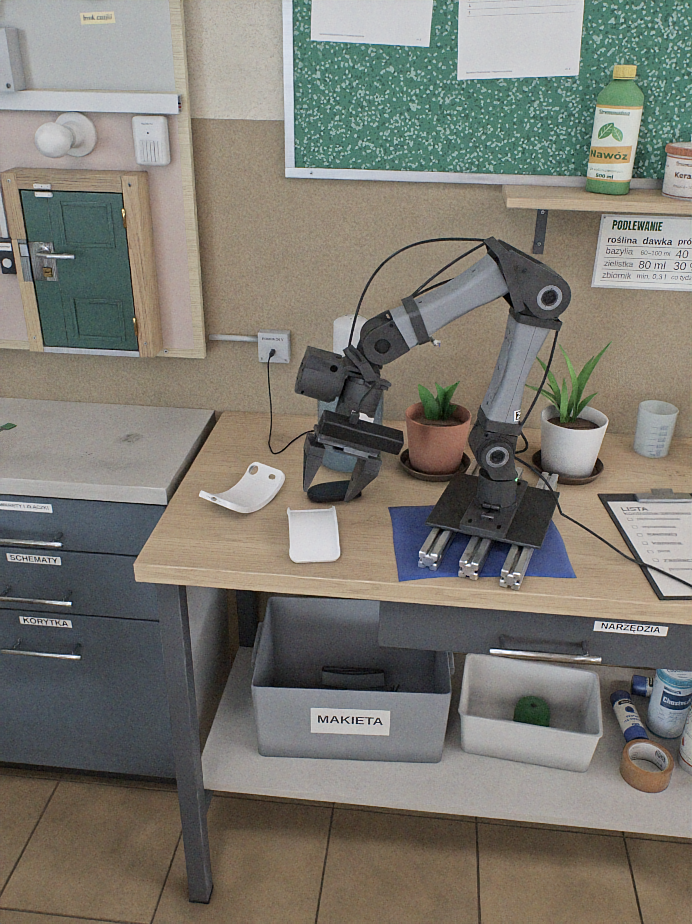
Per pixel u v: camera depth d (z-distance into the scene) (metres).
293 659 2.008
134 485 1.555
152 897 1.756
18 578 1.694
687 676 1.764
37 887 1.773
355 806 1.967
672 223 1.583
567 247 1.625
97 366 1.850
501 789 1.706
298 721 1.714
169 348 1.749
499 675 1.894
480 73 1.494
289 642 1.988
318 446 1.301
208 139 1.608
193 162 1.589
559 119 1.514
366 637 1.973
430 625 1.347
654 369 1.716
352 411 1.217
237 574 1.318
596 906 1.752
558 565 1.341
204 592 1.873
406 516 1.468
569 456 1.557
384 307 1.719
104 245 1.597
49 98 1.530
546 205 1.451
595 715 1.755
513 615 1.320
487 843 1.883
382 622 1.355
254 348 1.791
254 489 1.519
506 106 1.514
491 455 1.339
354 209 1.637
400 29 1.476
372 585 1.300
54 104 1.534
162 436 1.740
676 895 1.776
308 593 1.320
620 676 2.008
